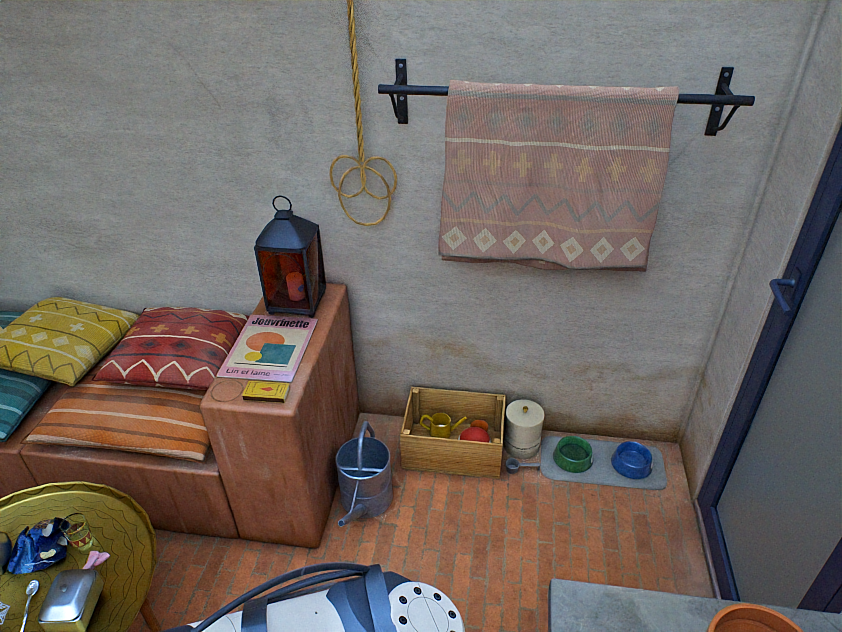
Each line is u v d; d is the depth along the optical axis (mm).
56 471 1972
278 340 1889
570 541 2035
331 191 1936
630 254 1728
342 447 2099
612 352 2144
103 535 1611
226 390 1733
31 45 1799
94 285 2301
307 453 1815
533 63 1634
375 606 566
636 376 2190
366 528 2085
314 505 1930
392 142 1815
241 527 2008
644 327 2066
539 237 1751
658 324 2051
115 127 1913
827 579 1283
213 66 1759
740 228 1818
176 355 1951
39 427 1926
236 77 1768
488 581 1933
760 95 1601
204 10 1673
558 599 959
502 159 1620
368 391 2419
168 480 1915
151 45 1749
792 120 1587
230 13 1668
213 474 1869
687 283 1948
